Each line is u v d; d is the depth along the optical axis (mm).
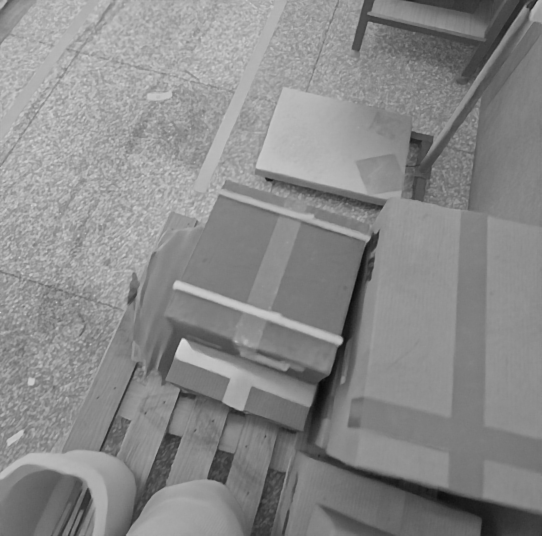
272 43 1774
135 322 1032
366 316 733
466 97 1140
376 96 1674
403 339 657
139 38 1762
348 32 1815
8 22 1754
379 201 1384
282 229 828
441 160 1558
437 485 578
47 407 1176
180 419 1071
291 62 1733
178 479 1001
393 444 596
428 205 756
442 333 663
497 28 1474
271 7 1864
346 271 796
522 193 1111
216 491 912
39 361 1225
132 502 927
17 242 1373
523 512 756
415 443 598
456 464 588
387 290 688
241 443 1037
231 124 1593
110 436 1152
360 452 591
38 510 929
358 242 821
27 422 1159
